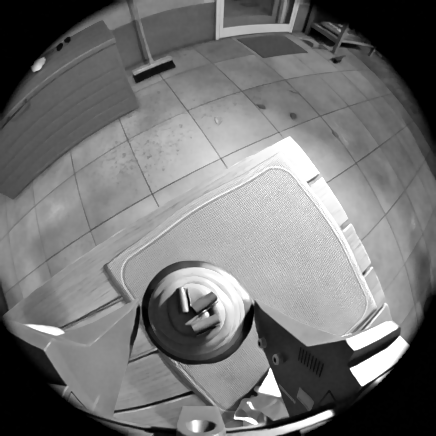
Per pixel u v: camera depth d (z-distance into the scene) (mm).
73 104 852
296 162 298
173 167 1104
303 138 1163
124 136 1159
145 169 1102
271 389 185
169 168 1102
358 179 1105
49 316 235
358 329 235
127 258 262
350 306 244
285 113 1209
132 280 255
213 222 274
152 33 1127
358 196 1076
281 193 284
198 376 223
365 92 1346
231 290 110
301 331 74
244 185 287
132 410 202
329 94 1288
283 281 256
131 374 221
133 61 1311
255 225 274
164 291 101
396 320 869
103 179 1090
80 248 994
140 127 1173
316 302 248
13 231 1006
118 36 997
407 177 1129
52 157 1067
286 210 279
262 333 99
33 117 714
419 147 1230
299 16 1334
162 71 1313
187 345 91
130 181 1086
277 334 84
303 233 271
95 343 60
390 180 1113
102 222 1031
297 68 1356
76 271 256
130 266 259
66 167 1115
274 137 1158
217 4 1027
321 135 1175
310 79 1323
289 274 259
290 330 76
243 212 278
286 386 68
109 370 65
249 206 280
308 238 270
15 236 998
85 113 967
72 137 1054
